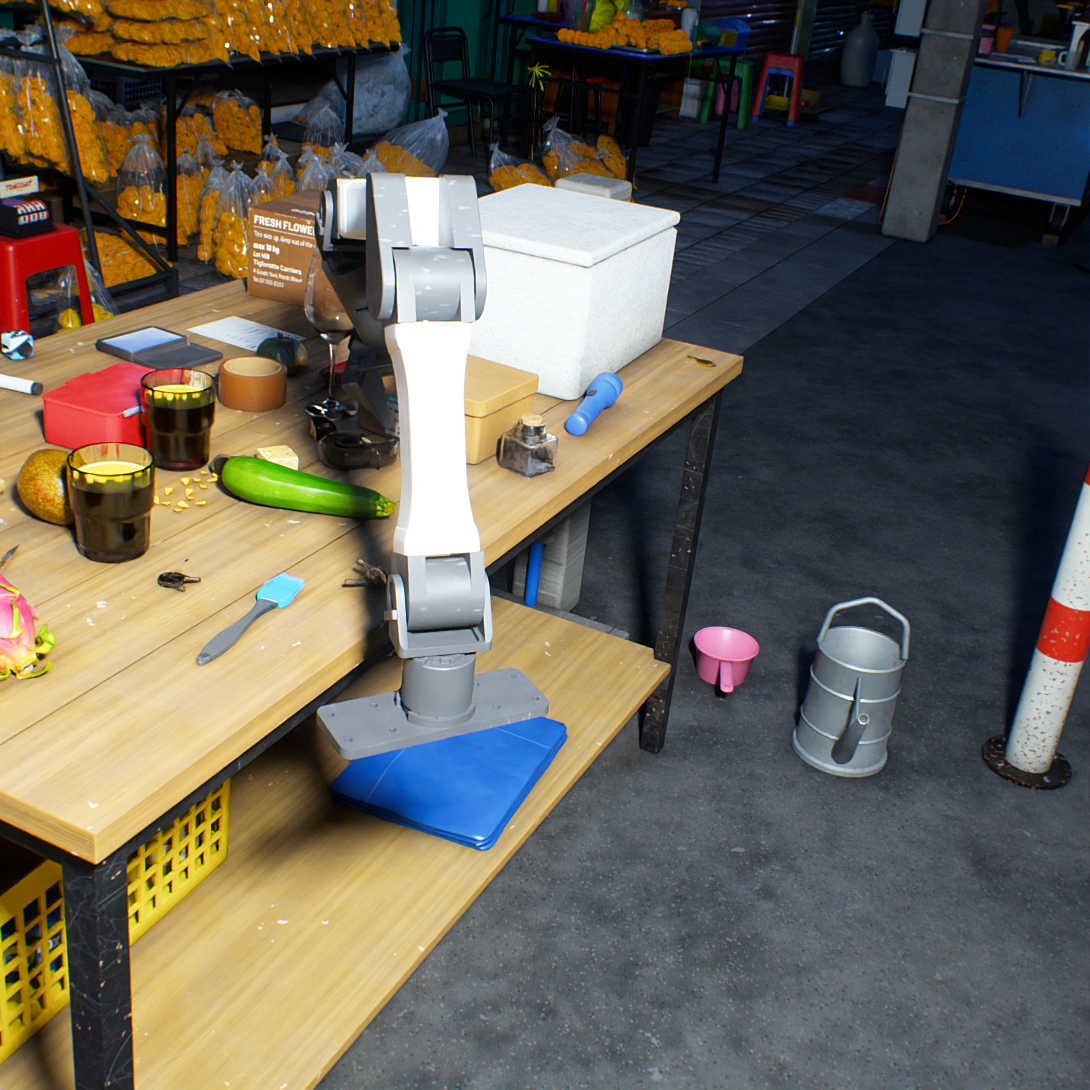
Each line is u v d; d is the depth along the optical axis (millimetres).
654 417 1947
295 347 1924
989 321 5662
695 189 7620
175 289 4718
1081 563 2422
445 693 1153
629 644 2511
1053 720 2553
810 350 5017
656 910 2153
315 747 2118
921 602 3234
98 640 1254
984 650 3049
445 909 1817
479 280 1136
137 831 1059
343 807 1991
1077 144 7035
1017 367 5095
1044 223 7768
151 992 1633
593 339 1968
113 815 1032
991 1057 1944
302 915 1778
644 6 9534
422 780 2022
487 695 1219
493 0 8037
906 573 3371
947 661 2986
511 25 8174
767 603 3147
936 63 6597
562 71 8992
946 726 2741
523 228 1972
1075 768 2650
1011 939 2178
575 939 2074
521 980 1985
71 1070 1518
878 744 2542
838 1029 1962
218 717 1163
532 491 1665
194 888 1803
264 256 2242
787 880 2253
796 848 2332
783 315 5413
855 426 4313
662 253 2156
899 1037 1960
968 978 2086
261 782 2024
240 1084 1525
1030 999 2059
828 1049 1925
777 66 10145
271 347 1915
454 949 2028
